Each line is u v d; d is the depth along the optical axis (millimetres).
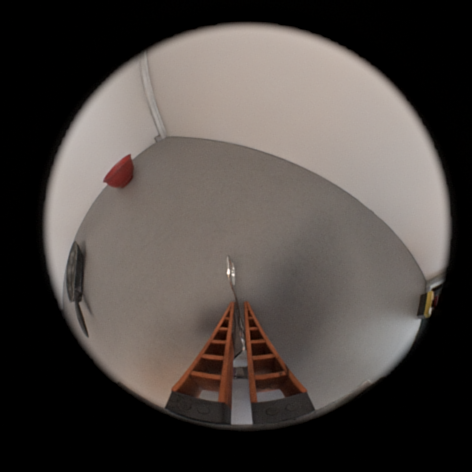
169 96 195
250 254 139
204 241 147
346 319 90
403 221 109
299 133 168
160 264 132
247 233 152
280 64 65
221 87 145
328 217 161
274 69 79
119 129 191
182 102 211
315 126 139
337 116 100
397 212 115
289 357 77
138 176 243
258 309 109
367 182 142
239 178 202
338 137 128
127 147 279
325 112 108
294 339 89
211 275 127
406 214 96
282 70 76
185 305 109
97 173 202
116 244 144
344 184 183
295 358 75
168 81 134
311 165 205
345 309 97
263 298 115
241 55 62
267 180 198
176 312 104
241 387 55
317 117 124
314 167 204
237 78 116
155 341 79
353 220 157
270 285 121
